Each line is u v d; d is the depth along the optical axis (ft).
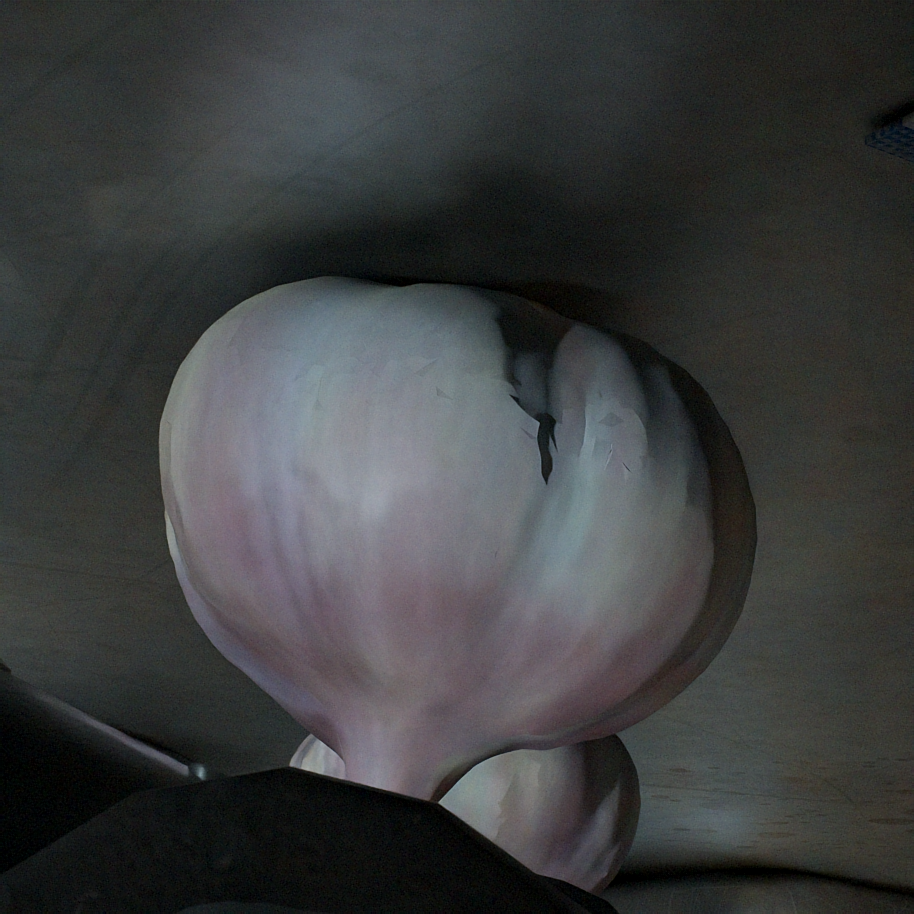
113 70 0.611
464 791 1.176
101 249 0.727
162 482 0.709
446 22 0.578
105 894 0.208
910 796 1.533
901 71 0.589
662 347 0.782
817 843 1.731
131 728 1.448
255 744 1.475
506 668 0.682
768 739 1.379
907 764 1.432
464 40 0.587
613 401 0.679
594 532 0.669
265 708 1.368
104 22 0.587
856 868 1.839
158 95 0.624
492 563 0.661
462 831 0.200
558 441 0.669
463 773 0.731
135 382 0.842
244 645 0.728
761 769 1.468
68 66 0.610
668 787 1.542
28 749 0.234
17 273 0.749
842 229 0.683
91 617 1.181
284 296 0.701
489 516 0.658
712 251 0.704
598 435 0.672
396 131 0.638
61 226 0.711
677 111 0.617
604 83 0.605
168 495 0.705
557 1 0.565
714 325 0.761
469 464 0.656
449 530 0.657
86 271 0.745
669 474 0.680
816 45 0.579
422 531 0.656
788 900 1.818
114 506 0.992
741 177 0.654
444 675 0.680
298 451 0.669
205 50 0.598
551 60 0.594
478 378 0.662
